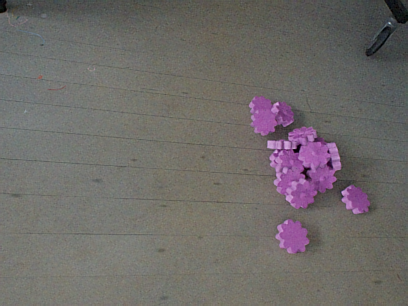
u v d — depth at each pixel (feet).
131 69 2.786
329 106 3.195
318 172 2.458
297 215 2.389
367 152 2.964
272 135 2.778
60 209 1.972
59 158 2.157
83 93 2.510
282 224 2.206
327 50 3.759
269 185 2.476
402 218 2.630
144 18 3.222
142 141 2.402
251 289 1.999
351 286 2.182
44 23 2.825
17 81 2.414
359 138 3.043
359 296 2.156
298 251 2.193
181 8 3.481
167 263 1.957
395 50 4.174
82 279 1.790
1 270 1.715
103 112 2.458
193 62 3.043
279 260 2.154
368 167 2.859
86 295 1.752
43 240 1.850
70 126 2.315
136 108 2.562
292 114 2.886
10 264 1.741
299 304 2.023
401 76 3.855
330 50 3.776
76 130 2.310
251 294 1.982
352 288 2.175
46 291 1.714
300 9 4.138
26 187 1.993
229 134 2.659
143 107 2.586
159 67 2.888
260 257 2.131
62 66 2.606
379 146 3.052
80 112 2.404
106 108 2.486
